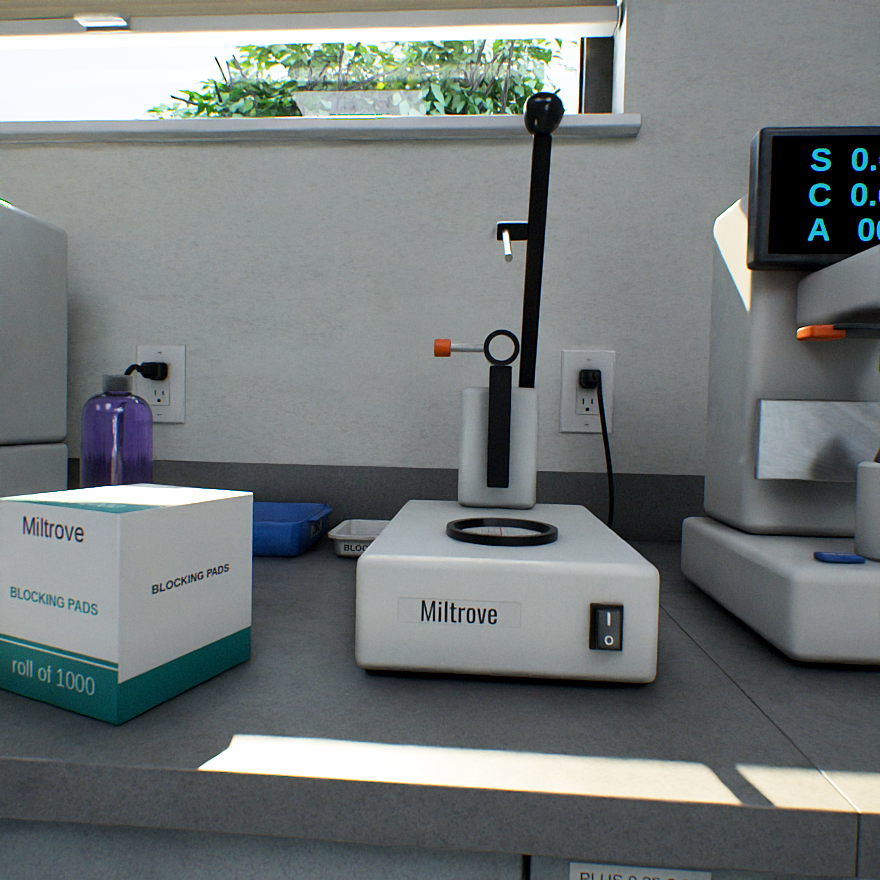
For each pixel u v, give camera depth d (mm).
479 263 933
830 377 558
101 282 976
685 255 912
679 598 625
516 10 933
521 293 930
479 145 928
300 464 953
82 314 980
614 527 921
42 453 826
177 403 967
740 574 527
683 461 921
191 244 964
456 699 390
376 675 423
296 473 953
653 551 849
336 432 957
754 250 539
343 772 308
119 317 976
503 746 335
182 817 309
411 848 322
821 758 330
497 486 615
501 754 327
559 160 920
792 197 531
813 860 287
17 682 381
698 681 425
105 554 347
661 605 600
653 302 917
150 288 971
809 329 463
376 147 939
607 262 920
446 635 408
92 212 974
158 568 368
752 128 900
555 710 378
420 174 936
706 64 902
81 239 976
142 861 333
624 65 910
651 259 915
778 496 564
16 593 380
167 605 375
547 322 929
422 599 408
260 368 962
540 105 504
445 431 945
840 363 557
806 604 439
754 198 541
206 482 963
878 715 381
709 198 907
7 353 761
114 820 311
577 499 923
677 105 906
